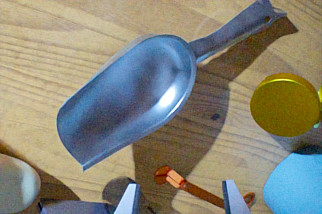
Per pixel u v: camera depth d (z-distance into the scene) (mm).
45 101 409
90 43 395
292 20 475
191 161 533
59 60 392
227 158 557
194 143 518
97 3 376
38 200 471
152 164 509
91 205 485
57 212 450
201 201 584
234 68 479
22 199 418
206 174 557
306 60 518
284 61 504
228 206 225
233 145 548
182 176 541
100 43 399
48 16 366
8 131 411
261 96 496
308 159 592
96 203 492
